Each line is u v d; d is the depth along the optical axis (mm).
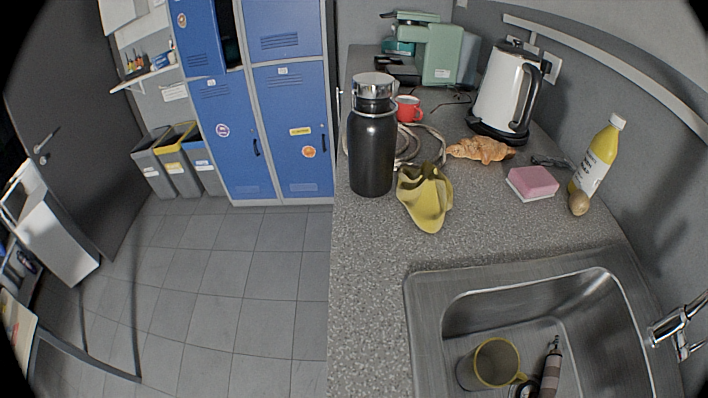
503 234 360
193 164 1463
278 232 1488
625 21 238
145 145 1486
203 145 1349
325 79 1059
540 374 335
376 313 280
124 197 1395
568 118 523
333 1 1126
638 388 163
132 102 1342
